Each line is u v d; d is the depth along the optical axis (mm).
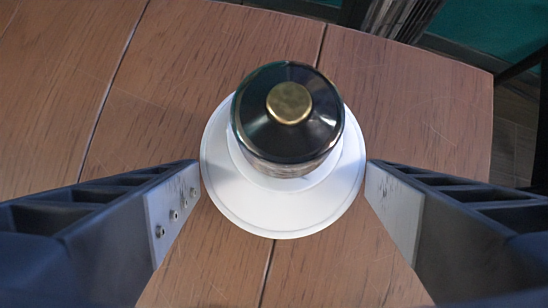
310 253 194
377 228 199
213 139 106
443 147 211
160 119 207
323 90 72
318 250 195
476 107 219
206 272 189
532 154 1008
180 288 186
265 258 192
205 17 224
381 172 95
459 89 221
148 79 212
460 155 211
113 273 50
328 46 222
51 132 202
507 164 996
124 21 221
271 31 223
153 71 214
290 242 195
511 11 776
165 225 76
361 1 516
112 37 218
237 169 90
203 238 193
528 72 996
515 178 987
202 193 199
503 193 66
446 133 213
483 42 953
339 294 190
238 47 219
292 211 98
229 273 190
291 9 1061
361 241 197
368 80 218
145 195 65
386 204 90
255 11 226
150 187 69
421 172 91
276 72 73
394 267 194
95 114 206
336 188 101
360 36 225
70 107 206
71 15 222
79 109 206
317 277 191
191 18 223
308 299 188
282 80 70
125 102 208
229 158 92
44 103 206
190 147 204
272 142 69
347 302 189
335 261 194
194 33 221
